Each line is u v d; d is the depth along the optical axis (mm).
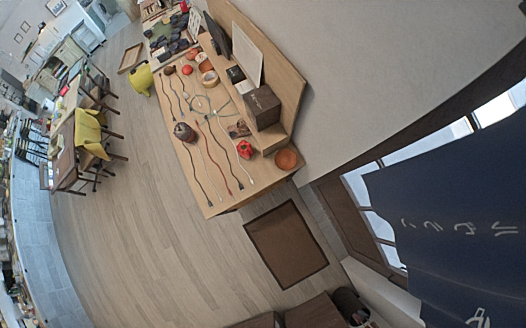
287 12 388
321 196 1539
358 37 259
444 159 160
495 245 92
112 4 2463
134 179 1735
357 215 993
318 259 1554
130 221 1624
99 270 1443
